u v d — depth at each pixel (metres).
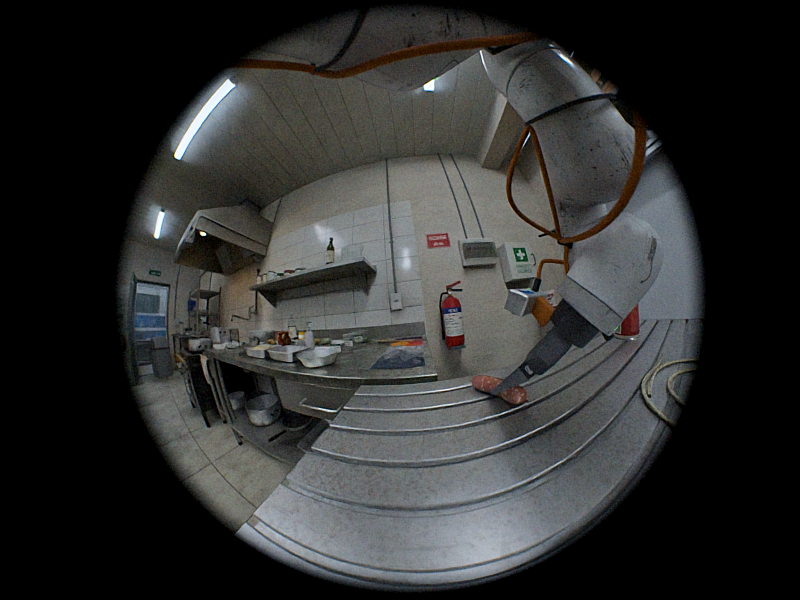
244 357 0.437
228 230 0.691
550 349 0.094
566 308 0.096
